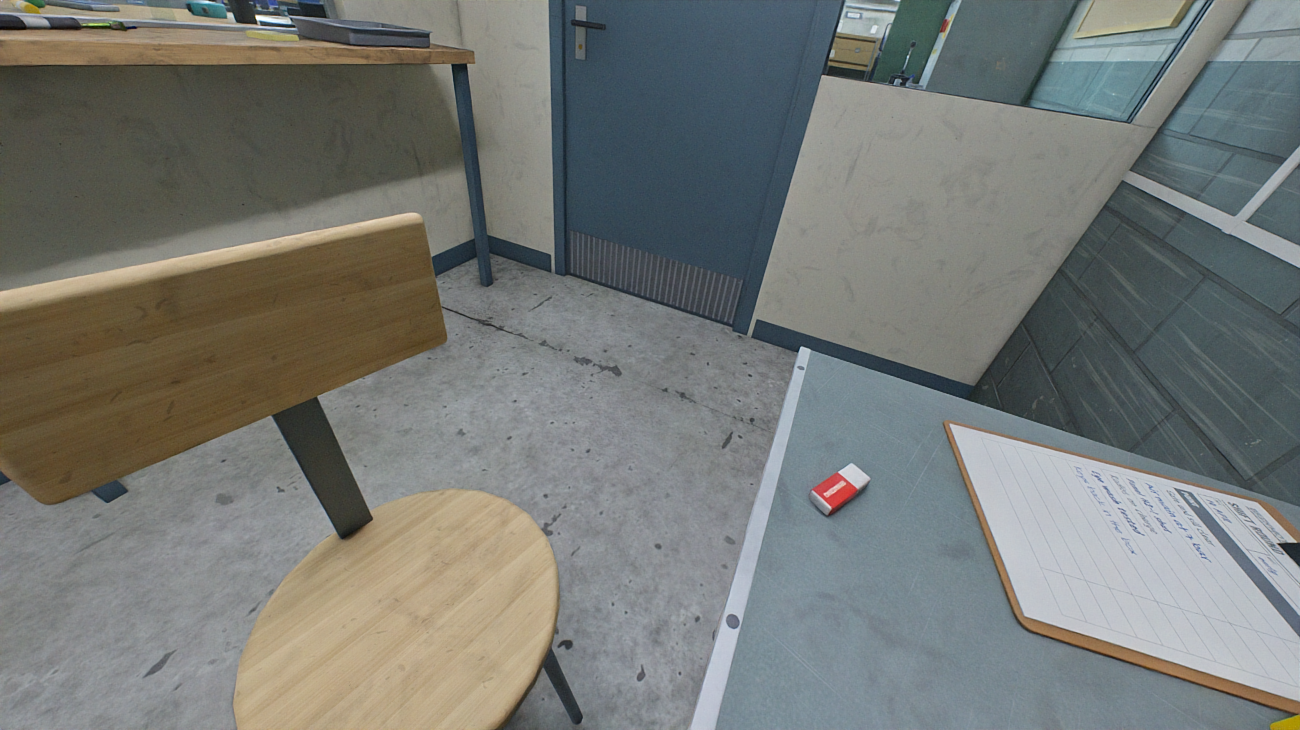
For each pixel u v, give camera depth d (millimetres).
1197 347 841
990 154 1328
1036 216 1360
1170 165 1077
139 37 898
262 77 1263
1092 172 1259
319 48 1130
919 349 1709
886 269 1609
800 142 1511
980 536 380
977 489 417
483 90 1883
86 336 299
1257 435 690
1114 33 1545
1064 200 1314
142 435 345
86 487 333
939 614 321
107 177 1057
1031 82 2176
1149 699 292
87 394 312
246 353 375
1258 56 934
